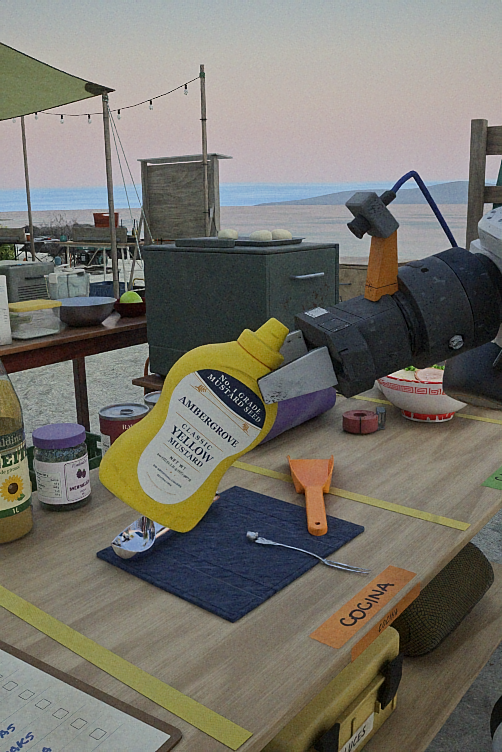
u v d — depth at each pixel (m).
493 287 0.546
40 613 0.691
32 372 4.824
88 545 0.834
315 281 1.947
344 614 0.683
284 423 1.173
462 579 1.424
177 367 0.541
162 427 0.539
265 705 0.559
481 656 1.347
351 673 1.071
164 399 0.541
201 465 0.550
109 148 5.364
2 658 0.615
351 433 1.228
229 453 0.554
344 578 0.751
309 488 0.943
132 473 0.544
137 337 2.362
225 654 0.625
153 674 0.599
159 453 0.543
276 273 1.795
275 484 1.010
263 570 0.763
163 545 0.823
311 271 1.924
